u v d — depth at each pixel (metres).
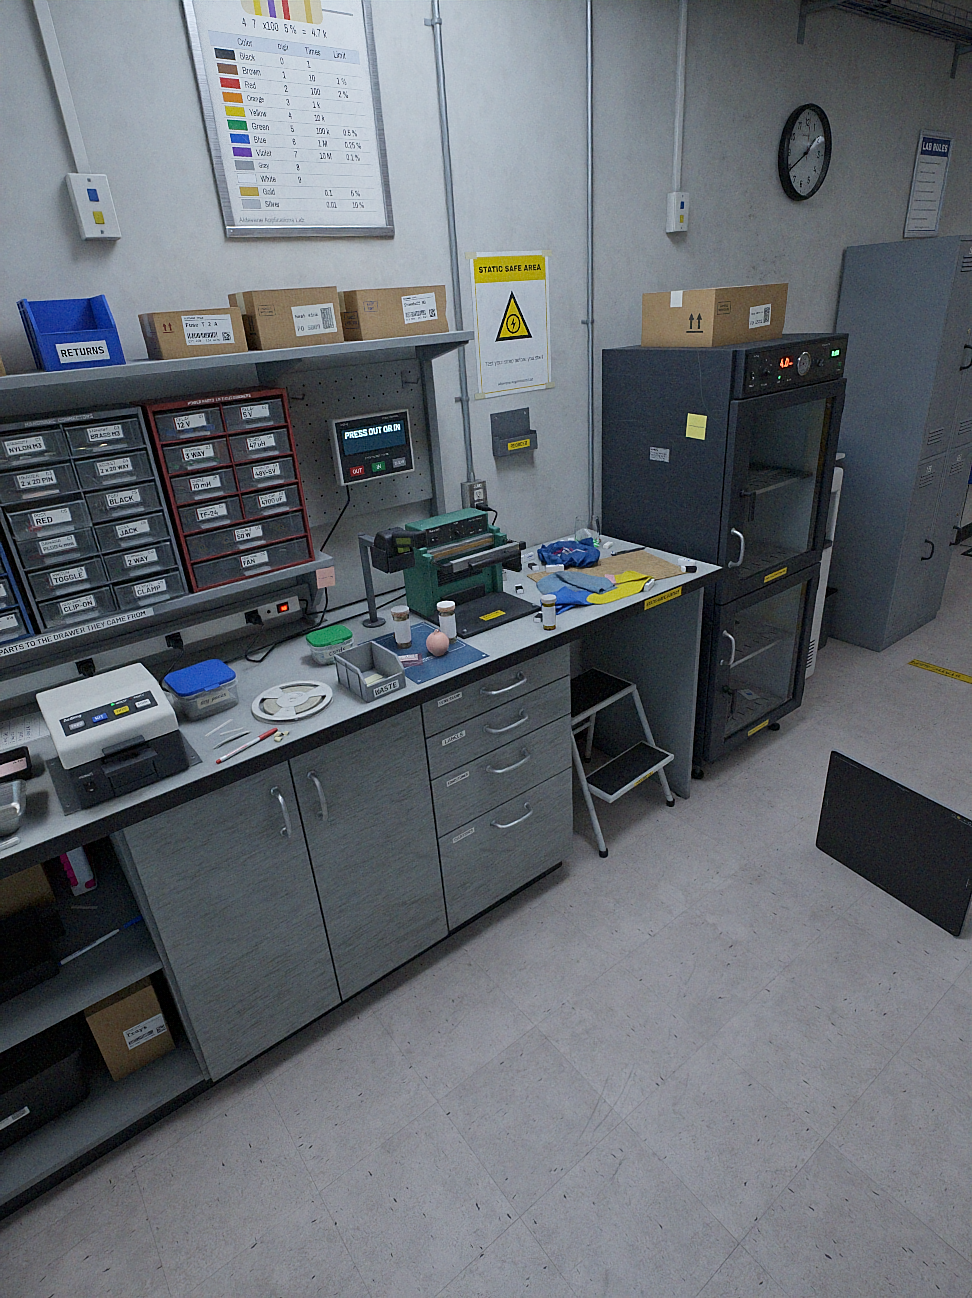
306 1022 1.792
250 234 1.694
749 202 2.683
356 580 2.167
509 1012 1.895
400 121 1.833
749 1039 1.782
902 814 2.053
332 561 1.849
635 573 2.174
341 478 1.891
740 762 2.816
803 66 2.635
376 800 1.707
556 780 2.098
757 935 2.064
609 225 2.328
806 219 2.910
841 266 3.149
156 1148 1.641
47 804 1.341
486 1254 1.416
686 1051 1.765
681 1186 1.501
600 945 2.070
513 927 2.151
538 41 1.990
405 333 1.783
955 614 3.887
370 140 1.799
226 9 1.539
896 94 3.012
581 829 2.525
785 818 2.505
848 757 2.162
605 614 1.963
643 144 2.310
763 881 2.249
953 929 2.012
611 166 2.262
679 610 2.373
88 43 1.425
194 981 1.553
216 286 1.695
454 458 2.244
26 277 1.479
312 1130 1.654
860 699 3.174
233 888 1.540
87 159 1.468
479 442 2.282
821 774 2.713
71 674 1.638
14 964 1.534
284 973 1.700
